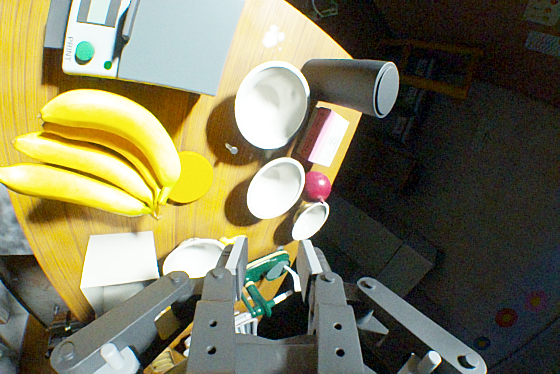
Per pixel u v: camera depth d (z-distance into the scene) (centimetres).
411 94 153.0
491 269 119.0
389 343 5.0
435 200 176.3
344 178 246.7
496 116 113.5
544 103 69.5
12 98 8.3
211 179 29.0
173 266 30.4
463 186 149.9
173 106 21.2
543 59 43.4
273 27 22.0
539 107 74.6
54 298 86.7
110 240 22.6
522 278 90.1
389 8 107.1
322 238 245.7
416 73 144.8
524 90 81.2
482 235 131.3
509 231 107.8
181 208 29.8
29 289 69.7
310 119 35.6
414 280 145.6
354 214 204.0
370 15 125.6
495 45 70.0
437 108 165.9
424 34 115.4
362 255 194.3
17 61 7.1
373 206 230.3
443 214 168.4
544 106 70.1
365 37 138.0
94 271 17.3
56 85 11.2
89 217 20.4
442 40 107.8
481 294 123.2
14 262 58.3
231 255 9.3
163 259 32.6
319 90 27.2
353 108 24.9
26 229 14.1
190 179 26.8
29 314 65.5
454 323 140.8
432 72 130.6
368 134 227.3
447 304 152.6
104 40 9.5
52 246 17.6
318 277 7.7
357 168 239.1
